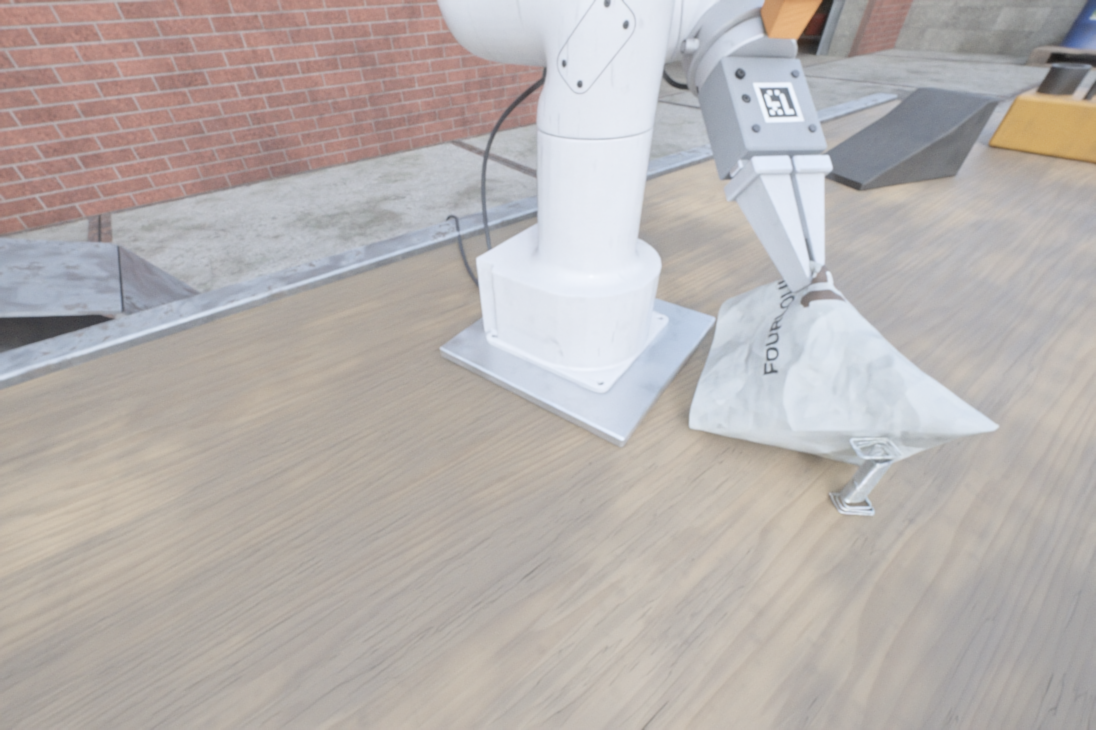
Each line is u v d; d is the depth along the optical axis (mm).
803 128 303
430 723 209
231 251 1821
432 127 2912
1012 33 5077
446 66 2769
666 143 2820
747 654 226
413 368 405
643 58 251
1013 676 216
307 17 2261
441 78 2788
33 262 498
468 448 333
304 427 354
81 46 1880
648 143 294
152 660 232
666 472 311
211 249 1841
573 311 334
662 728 205
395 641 236
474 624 241
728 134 306
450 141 3019
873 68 4740
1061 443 319
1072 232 568
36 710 217
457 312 472
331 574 264
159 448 342
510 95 3113
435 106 2854
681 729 204
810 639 230
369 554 272
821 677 218
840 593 247
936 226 594
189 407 375
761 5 291
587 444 332
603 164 284
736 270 522
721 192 712
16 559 277
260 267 1705
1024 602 240
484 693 217
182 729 210
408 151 2865
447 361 411
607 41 240
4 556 279
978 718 204
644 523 282
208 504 303
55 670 230
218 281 1632
